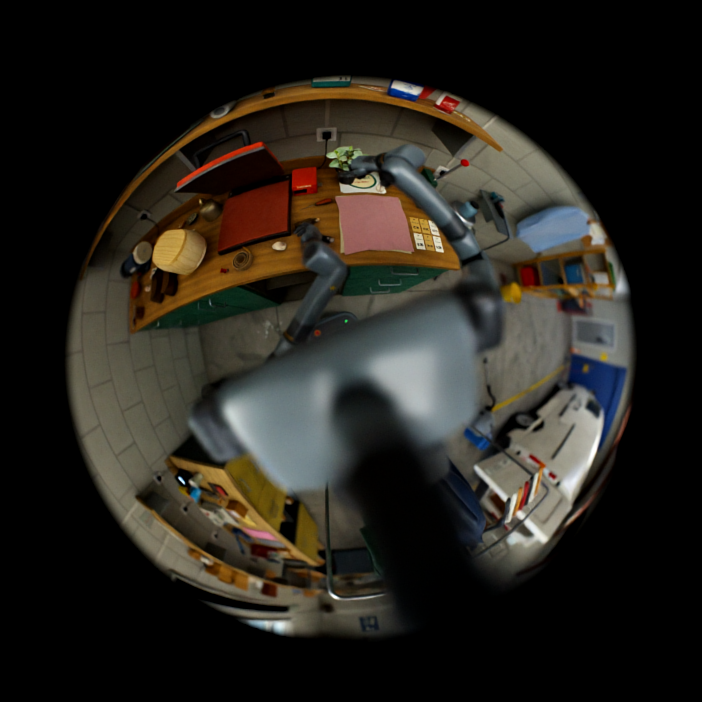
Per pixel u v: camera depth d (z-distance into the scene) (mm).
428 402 144
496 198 437
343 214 533
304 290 1311
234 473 800
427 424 149
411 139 251
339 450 74
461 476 636
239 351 1435
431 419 149
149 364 656
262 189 420
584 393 1256
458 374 143
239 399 126
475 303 171
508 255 1320
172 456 649
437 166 403
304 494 1869
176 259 300
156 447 549
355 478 54
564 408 1396
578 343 2030
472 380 148
